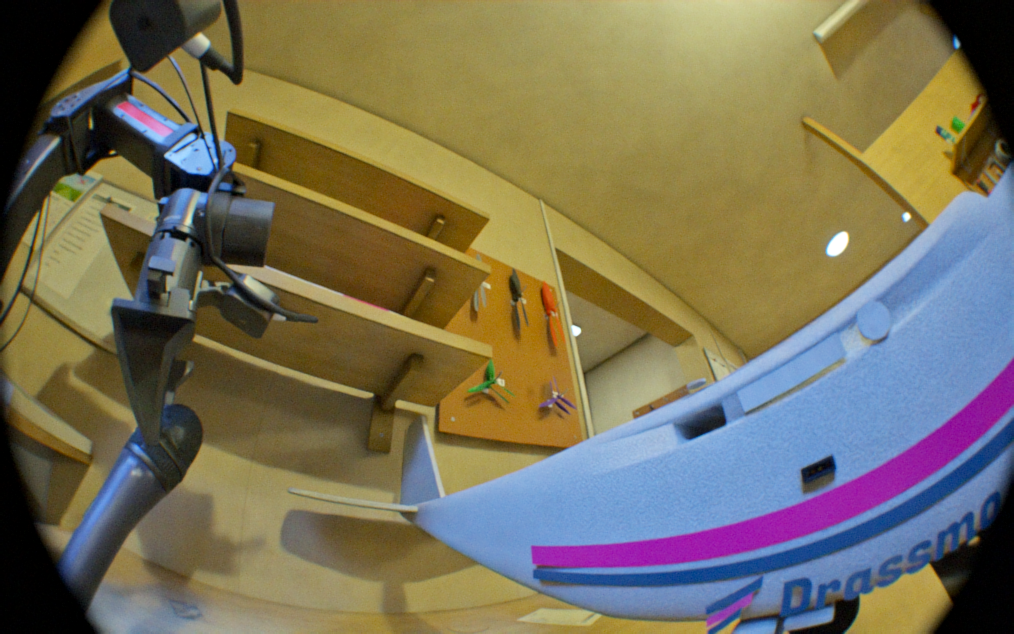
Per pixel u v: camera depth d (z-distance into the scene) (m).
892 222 1.528
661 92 1.127
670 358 2.520
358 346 0.410
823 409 0.060
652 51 0.963
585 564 0.109
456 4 0.800
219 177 0.157
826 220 1.663
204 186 0.167
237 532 0.273
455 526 0.235
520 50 0.993
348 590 0.327
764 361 0.091
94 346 0.194
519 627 0.301
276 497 0.350
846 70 0.693
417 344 0.414
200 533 0.227
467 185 1.262
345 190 0.568
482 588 0.453
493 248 1.104
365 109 1.127
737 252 1.994
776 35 0.726
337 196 0.576
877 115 0.812
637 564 0.091
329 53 0.864
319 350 0.414
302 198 0.391
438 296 0.602
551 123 1.286
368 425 0.526
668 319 1.959
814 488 0.053
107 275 0.241
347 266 0.516
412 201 0.615
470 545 0.204
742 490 0.073
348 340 0.397
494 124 1.278
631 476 0.113
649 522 0.096
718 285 2.302
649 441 0.115
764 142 1.257
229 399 0.376
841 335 0.063
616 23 0.874
